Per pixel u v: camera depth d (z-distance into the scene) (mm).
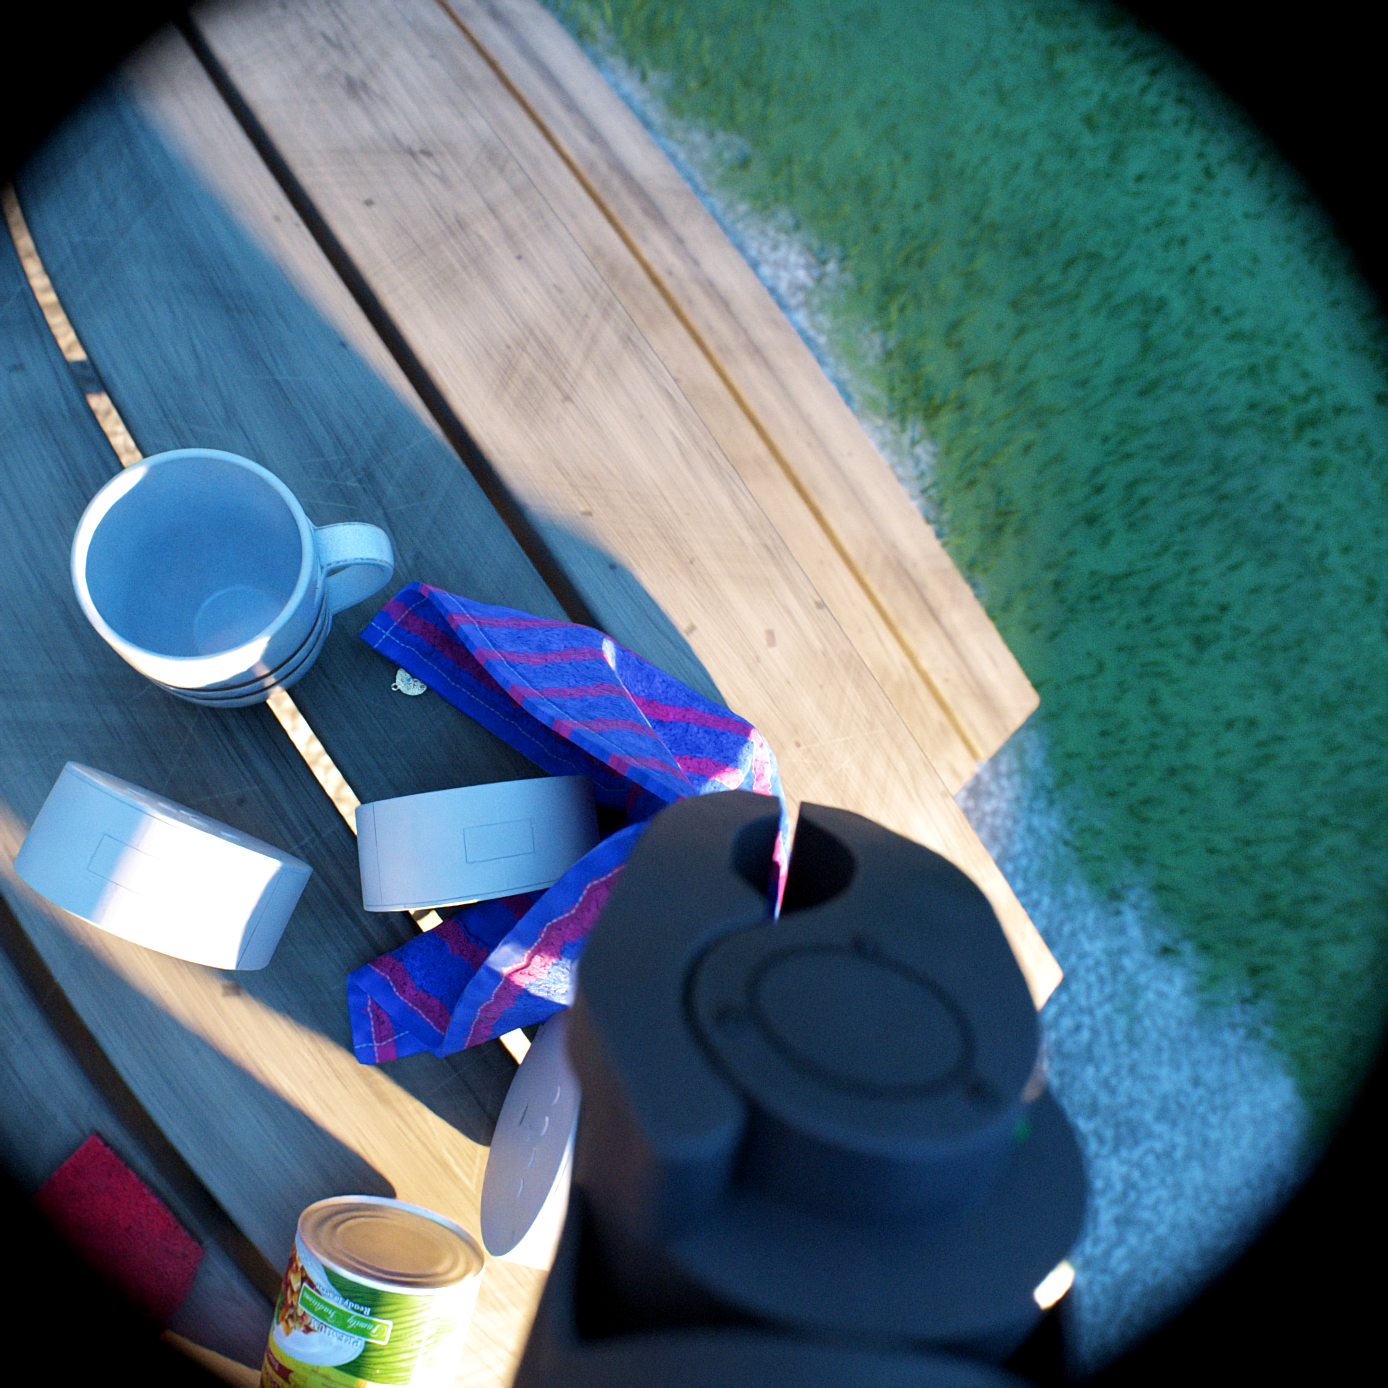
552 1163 235
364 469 359
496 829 247
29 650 286
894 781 435
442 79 431
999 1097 73
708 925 101
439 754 343
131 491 235
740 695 409
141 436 322
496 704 353
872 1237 68
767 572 434
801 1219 70
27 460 300
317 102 394
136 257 337
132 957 278
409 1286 231
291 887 247
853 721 433
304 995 299
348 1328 217
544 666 306
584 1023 82
